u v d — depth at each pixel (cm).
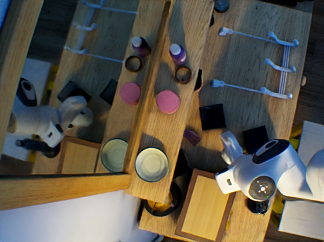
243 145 145.3
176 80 124.8
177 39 126.0
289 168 106.1
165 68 125.8
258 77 146.7
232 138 122.1
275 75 145.7
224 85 148.4
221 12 150.4
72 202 84.1
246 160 114.6
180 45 116.9
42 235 72.1
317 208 139.2
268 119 144.7
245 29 149.1
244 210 143.0
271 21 147.8
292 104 143.8
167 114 124.3
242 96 147.0
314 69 227.0
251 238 141.5
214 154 146.7
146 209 138.4
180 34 126.0
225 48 149.7
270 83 145.8
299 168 107.1
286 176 106.7
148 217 148.3
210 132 147.7
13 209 59.6
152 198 122.6
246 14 149.6
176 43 126.0
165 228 146.9
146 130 124.9
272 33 138.1
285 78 144.1
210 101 148.7
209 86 149.3
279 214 222.6
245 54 148.2
